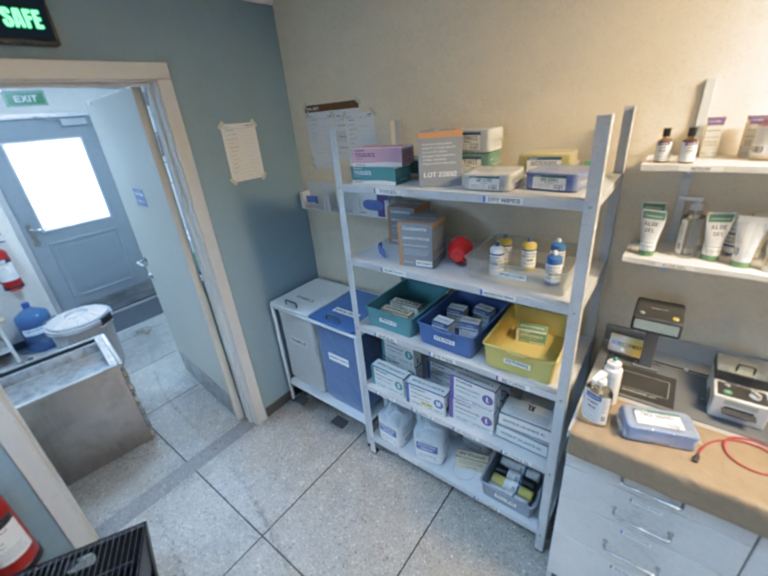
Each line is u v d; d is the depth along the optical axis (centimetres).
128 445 241.3
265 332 245.3
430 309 181.3
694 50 114.1
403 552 174.4
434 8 154.9
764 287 125.1
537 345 160.7
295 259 253.2
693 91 117.6
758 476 100.7
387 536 181.5
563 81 137.3
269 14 204.7
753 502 94.8
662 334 120.1
